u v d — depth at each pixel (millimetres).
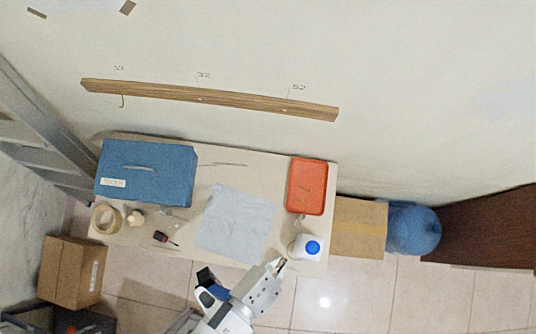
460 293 1640
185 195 896
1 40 498
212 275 624
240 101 665
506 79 423
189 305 1601
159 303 1596
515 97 462
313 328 1587
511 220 991
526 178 883
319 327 1589
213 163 1024
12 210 1167
